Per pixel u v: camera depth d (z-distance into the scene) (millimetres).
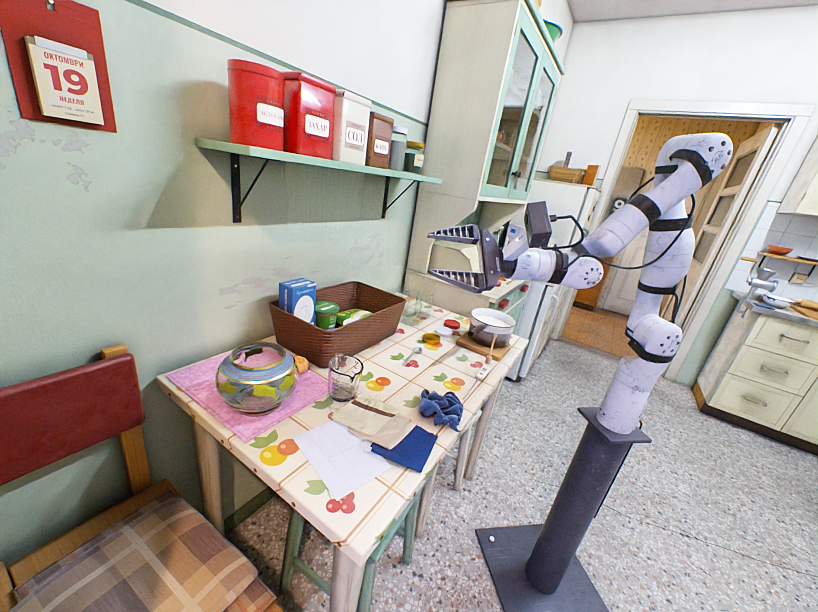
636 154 3987
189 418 939
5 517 668
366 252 1372
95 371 666
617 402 905
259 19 766
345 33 965
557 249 695
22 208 558
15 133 526
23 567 669
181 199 750
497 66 1236
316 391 842
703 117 2431
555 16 2297
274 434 698
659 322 829
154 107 659
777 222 2317
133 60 613
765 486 1847
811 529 1619
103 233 655
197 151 746
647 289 810
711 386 2429
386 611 1062
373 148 1016
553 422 2090
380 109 1180
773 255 2248
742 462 2007
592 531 1432
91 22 554
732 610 1222
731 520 1597
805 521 1660
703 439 2162
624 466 1825
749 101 2262
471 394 940
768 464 2027
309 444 687
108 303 698
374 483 626
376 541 540
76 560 655
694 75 2374
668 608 1195
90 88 567
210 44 703
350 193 1186
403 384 935
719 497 1721
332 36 933
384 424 758
